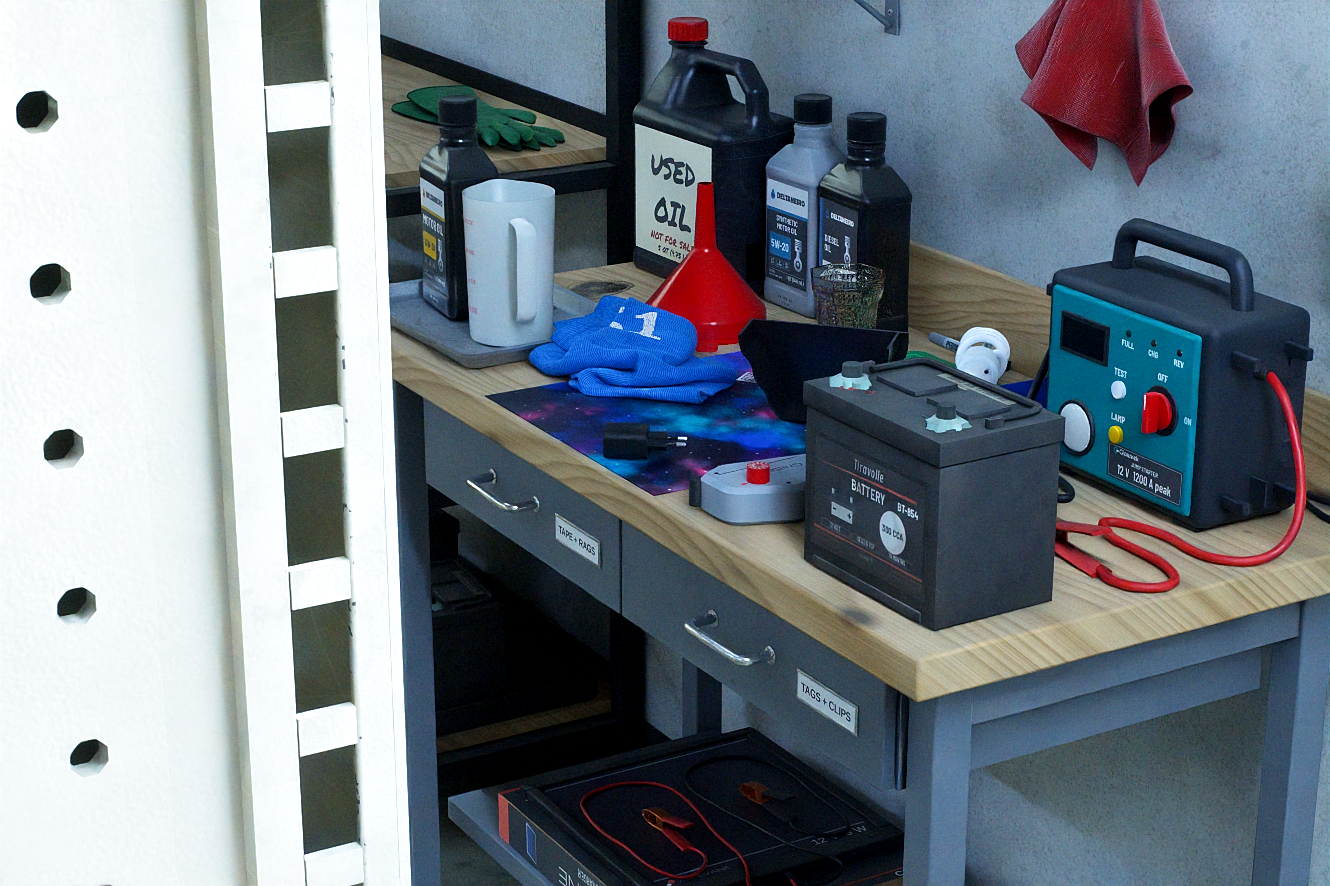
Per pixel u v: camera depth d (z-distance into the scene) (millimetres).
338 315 392
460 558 4188
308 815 461
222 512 397
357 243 390
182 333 385
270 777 409
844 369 2202
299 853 416
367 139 386
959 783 2188
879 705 2195
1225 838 2646
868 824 3060
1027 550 2150
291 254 385
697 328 2896
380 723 417
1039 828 2931
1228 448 2311
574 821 3061
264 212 381
